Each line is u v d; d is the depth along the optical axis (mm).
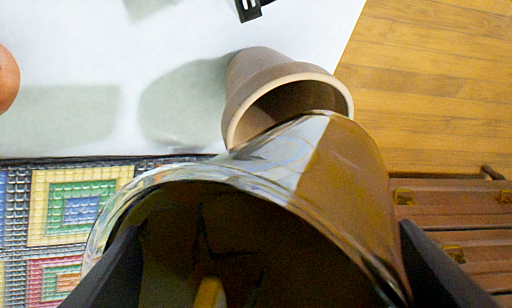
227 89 337
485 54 1353
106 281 80
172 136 406
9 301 441
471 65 1365
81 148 387
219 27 354
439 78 1361
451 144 1563
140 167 394
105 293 79
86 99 362
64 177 377
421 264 77
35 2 307
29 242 402
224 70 378
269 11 356
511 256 1147
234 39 363
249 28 361
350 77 1267
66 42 329
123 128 388
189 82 378
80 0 314
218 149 427
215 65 373
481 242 1172
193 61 367
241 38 364
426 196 1312
